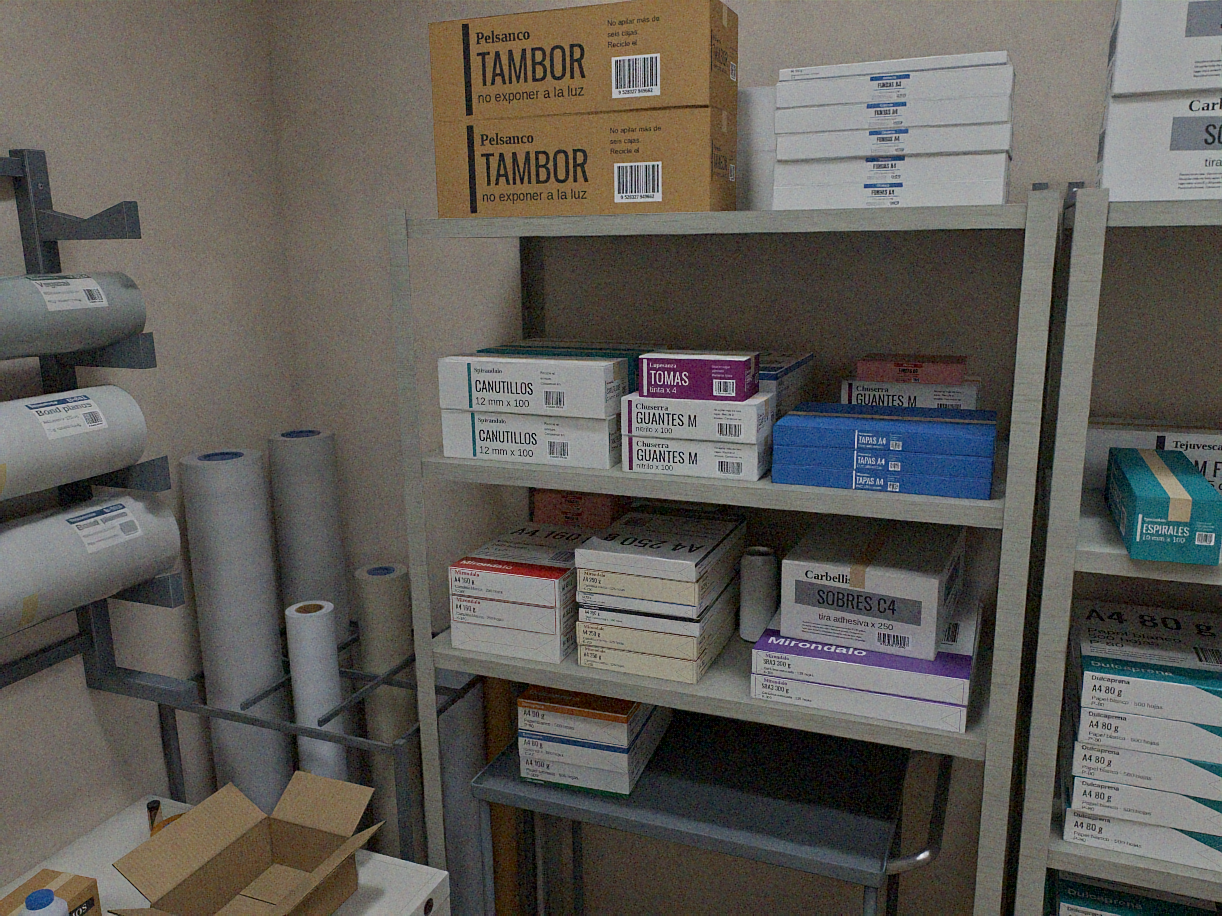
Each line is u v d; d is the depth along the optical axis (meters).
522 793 1.795
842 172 1.374
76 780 1.862
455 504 2.267
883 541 1.645
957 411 1.551
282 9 2.161
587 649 1.672
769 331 1.906
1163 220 1.194
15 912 1.551
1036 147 1.667
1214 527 1.229
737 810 1.731
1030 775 1.395
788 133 1.388
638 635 1.628
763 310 1.901
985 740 1.417
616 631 1.642
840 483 1.446
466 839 2.224
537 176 1.530
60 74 1.730
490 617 1.723
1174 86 1.197
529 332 2.090
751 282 1.899
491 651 1.738
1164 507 1.244
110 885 1.731
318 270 2.272
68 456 1.559
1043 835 1.406
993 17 1.650
